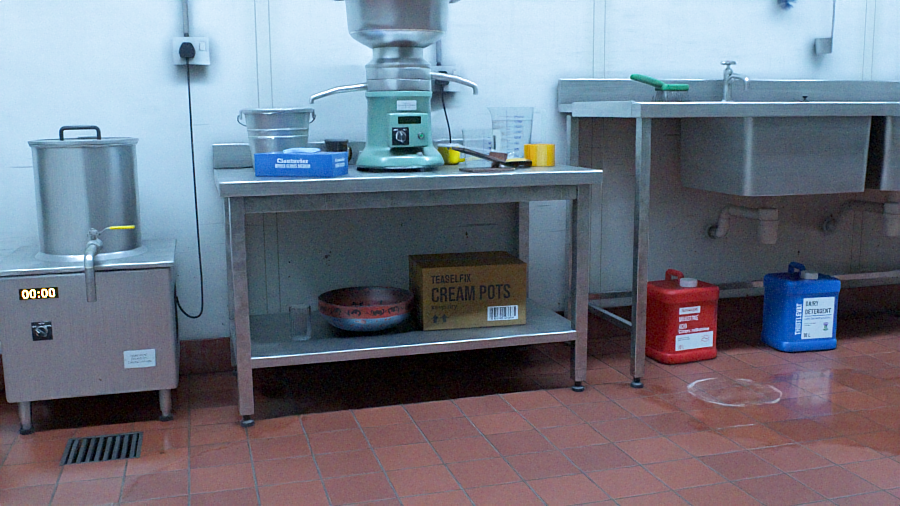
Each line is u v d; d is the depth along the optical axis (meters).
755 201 3.510
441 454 2.271
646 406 2.617
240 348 2.440
